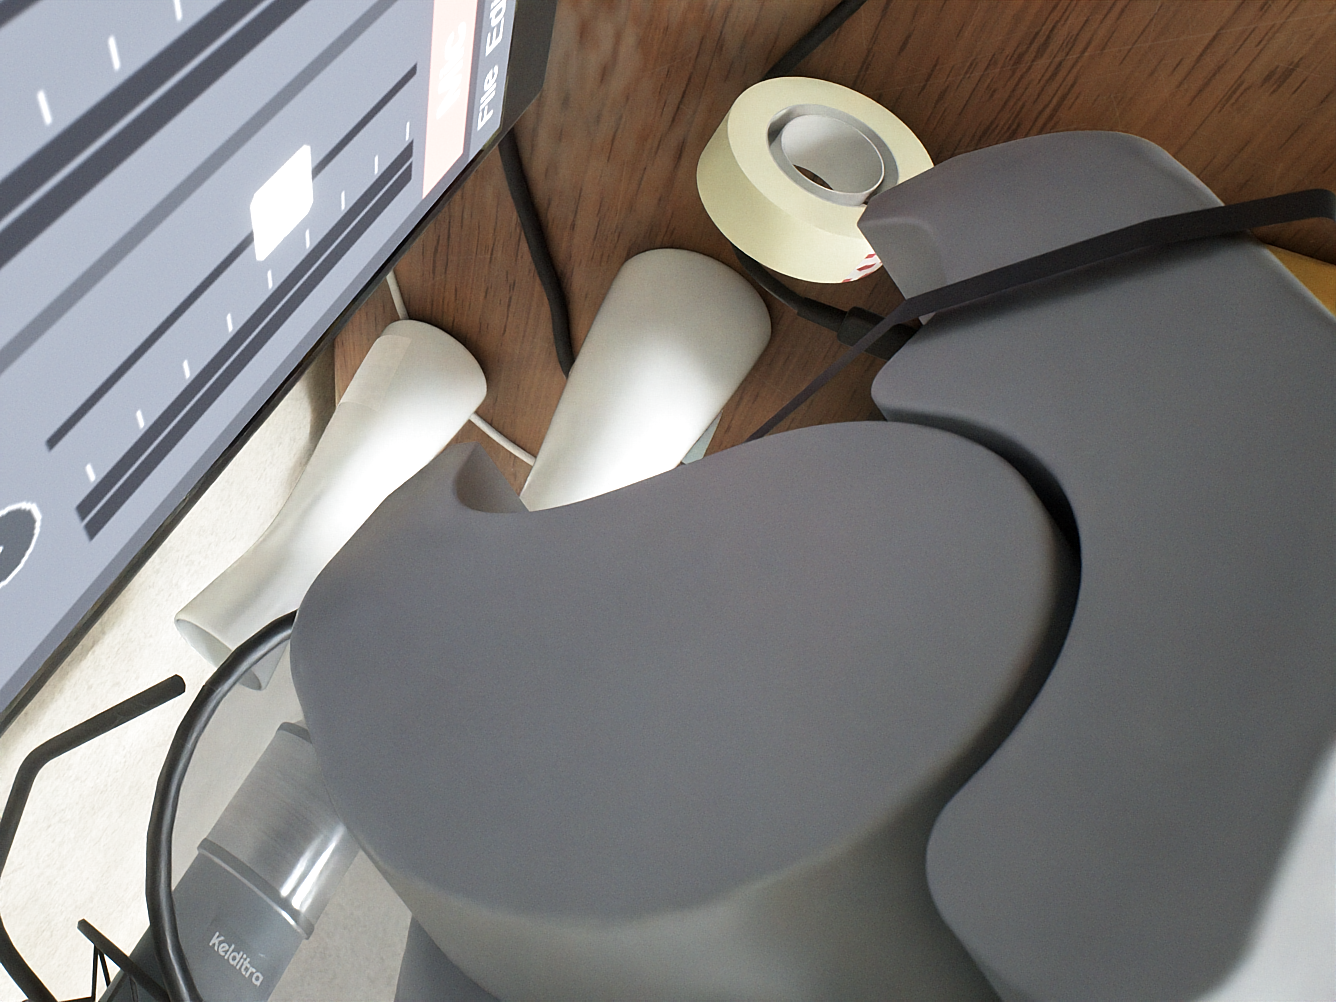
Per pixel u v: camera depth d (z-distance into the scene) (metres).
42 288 0.087
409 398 0.443
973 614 0.052
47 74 0.077
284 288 0.127
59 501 0.104
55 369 0.093
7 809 0.374
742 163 0.261
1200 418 0.054
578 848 0.055
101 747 0.559
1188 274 0.065
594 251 0.381
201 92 0.094
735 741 0.054
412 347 0.457
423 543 0.106
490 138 0.171
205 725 0.326
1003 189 0.095
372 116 0.128
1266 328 0.056
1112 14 0.235
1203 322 0.060
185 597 0.570
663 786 0.055
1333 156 0.229
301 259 0.128
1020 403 0.064
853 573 0.060
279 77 0.105
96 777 0.571
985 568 0.054
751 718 0.055
